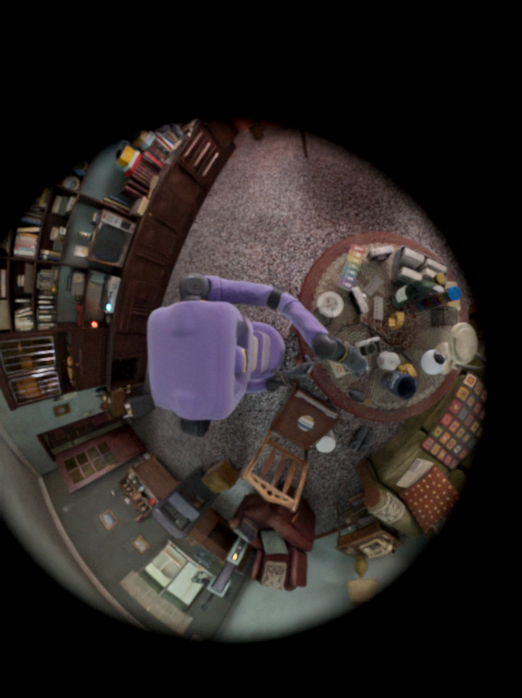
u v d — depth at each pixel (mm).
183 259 1684
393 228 531
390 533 561
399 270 298
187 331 427
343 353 338
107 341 1758
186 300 425
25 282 598
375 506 621
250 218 1147
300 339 636
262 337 1001
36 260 573
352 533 794
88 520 1578
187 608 987
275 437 1580
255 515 1425
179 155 639
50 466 1762
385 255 311
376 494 667
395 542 476
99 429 3299
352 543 699
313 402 913
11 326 641
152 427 2900
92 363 1701
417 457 549
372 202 525
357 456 1139
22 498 720
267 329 1229
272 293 477
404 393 366
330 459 1296
